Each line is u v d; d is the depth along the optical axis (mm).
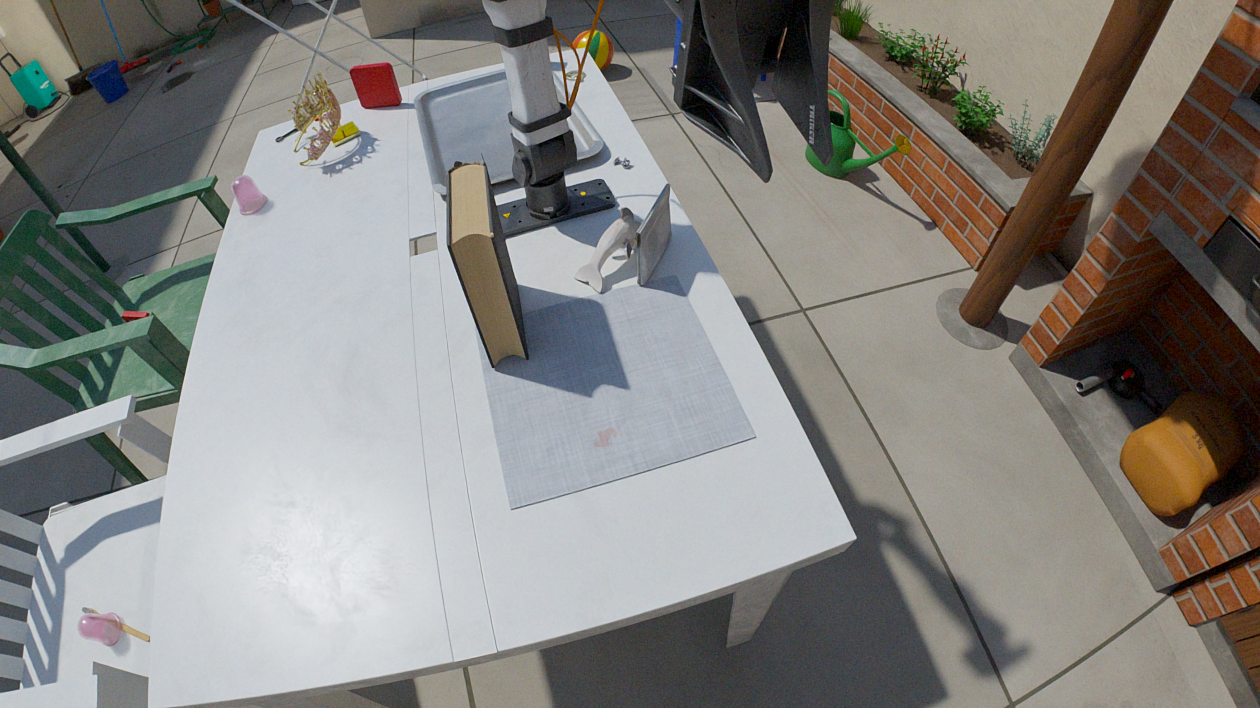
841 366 1526
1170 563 1024
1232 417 1081
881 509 1280
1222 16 922
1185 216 857
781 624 1142
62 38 3335
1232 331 1110
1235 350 1110
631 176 901
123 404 749
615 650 1127
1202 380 1233
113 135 2831
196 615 505
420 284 778
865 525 1260
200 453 626
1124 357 1405
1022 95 1706
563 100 1034
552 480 596
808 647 1108
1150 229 950
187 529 565
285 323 749
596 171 913
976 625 1098
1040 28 1515
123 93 3253
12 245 886
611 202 847
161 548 550
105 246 2080
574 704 1062
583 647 1133
